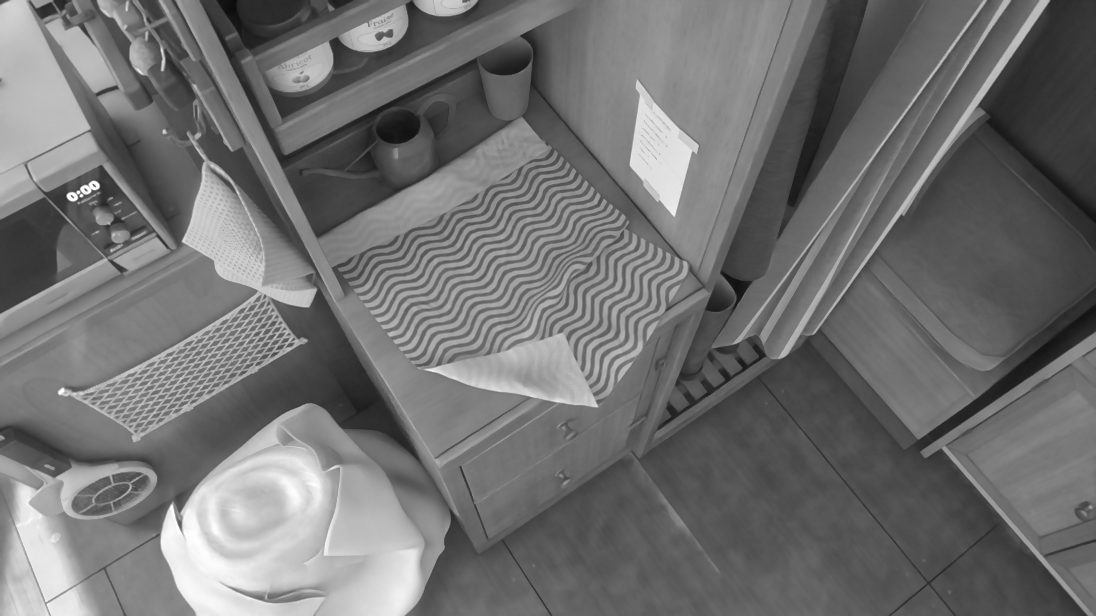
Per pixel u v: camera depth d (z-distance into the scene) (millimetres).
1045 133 1671
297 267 965
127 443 1523
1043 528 1607
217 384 1550
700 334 1622
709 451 1855
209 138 990
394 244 1094
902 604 1720
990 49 1027
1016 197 1623
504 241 1096
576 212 1115
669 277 1073
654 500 1808
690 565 1748
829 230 1366
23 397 1244
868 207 1253
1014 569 1741
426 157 1091
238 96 701
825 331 1895
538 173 1143
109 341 1265
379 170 1108
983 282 1540
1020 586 1726
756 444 1862
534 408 1001
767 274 1464
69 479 1445
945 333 1515
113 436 1477
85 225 1089
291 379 1705
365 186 1135
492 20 833
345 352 1626
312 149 1101
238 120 728
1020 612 1703
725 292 1588
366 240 1096
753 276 1359
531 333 1024
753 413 1893
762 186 1177
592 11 940
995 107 1746
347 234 1097
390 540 1443
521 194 1128
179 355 1386
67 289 1153
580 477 1720
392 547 1443
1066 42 1524
